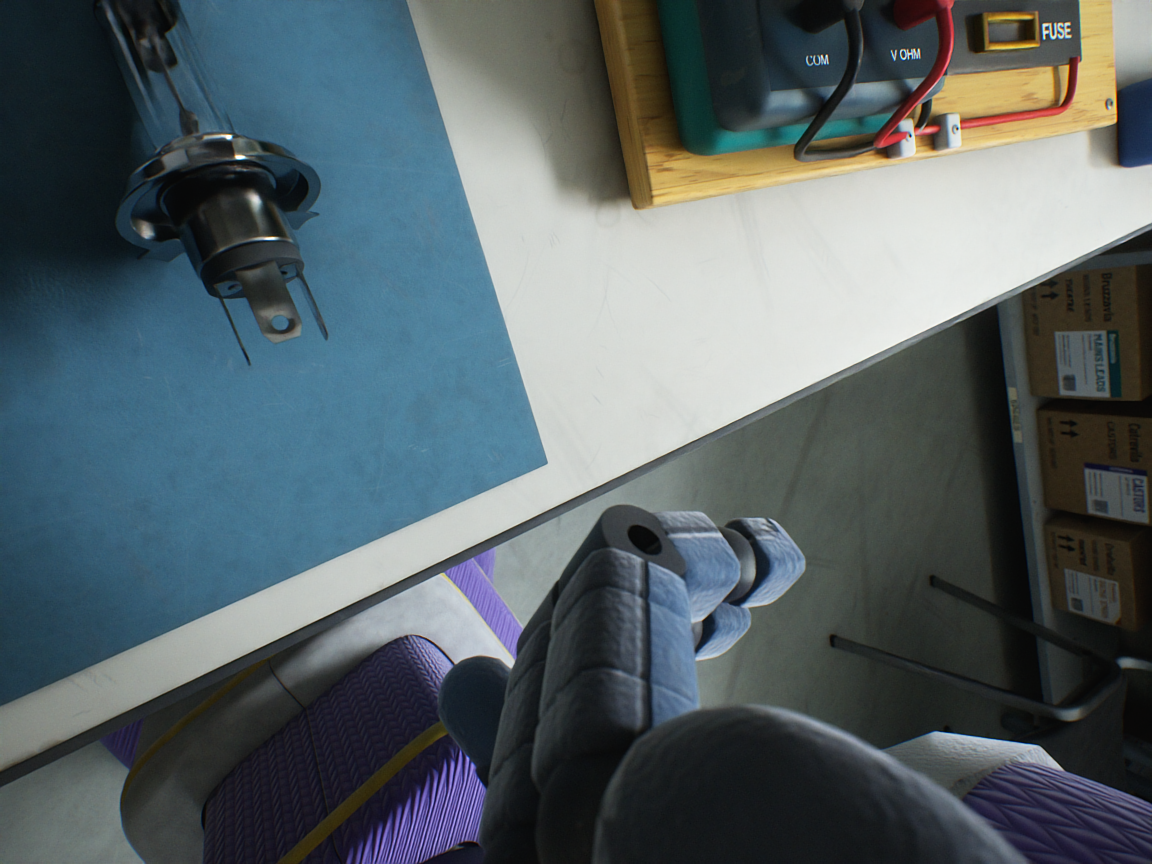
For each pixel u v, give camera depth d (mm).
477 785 349
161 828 417
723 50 179
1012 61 277
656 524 112
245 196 135
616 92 202
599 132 211
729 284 242
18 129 142
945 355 1770
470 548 204
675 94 196
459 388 194
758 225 246
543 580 1242
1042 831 126
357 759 378
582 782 71
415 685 417
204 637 170
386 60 176
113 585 158
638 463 230
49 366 148
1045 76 296
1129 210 377
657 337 229
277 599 177
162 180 124
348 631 462
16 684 150
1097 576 1744
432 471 193
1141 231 388
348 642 463
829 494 1601
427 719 381
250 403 168
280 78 165
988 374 1873
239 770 432
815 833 52
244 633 174
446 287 190
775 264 252
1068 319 1594
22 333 145
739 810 56
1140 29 365
